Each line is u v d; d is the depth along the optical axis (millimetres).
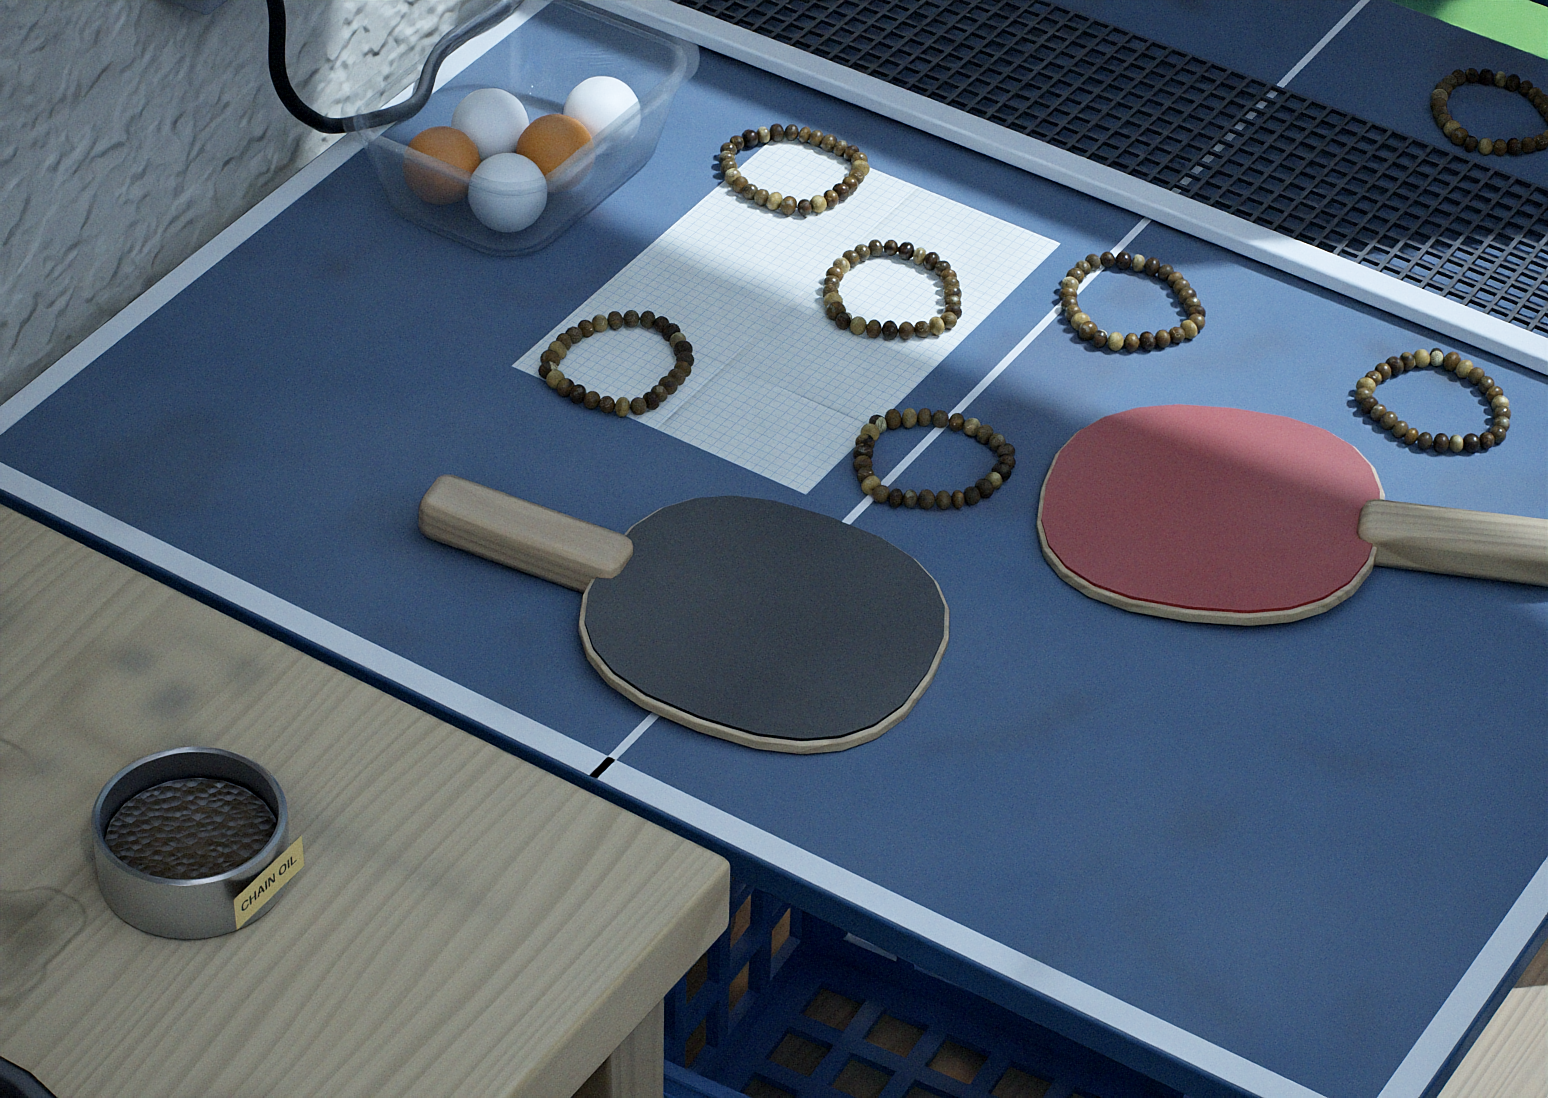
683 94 2095
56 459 1859
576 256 1986
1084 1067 2311
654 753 1722
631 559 1791
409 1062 1400
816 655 1755
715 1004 2263
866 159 2044
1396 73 2130
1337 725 1746
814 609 1777
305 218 2005
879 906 1656
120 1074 1391
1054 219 2020
